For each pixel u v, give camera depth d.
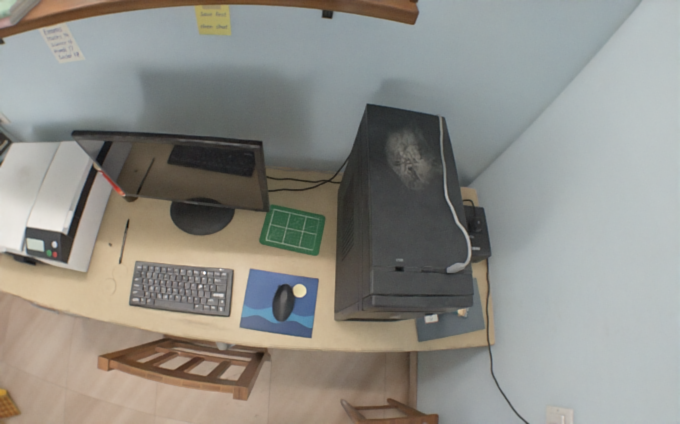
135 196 0.760
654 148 0.345
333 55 0.604
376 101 0.731
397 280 0.433
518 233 0.779
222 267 0.803
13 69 0.529
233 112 0.789
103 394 1.165
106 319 0.696
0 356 1.091
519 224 0.778
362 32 0.543
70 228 0.650
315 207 0.908
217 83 0.685
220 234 0.841
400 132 0.550
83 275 0.733
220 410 1.240
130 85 0.668
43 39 0.474
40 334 1.213
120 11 0.269
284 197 0.911
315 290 0.804
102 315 0.698
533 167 0.725
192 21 0.513
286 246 0.846
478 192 1.019
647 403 0.284
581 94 0.528
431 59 0.588
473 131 0.799
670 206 0.313
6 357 1.100
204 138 0.515
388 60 0.606
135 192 0.734
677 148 0.295
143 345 0.788
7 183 0.639
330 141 0.903
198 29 0.532
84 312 0.691
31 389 1.070
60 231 0.614
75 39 0.500
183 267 0.775
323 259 0.846
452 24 0.496
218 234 0.840
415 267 0.445
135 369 0.558
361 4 0.281
